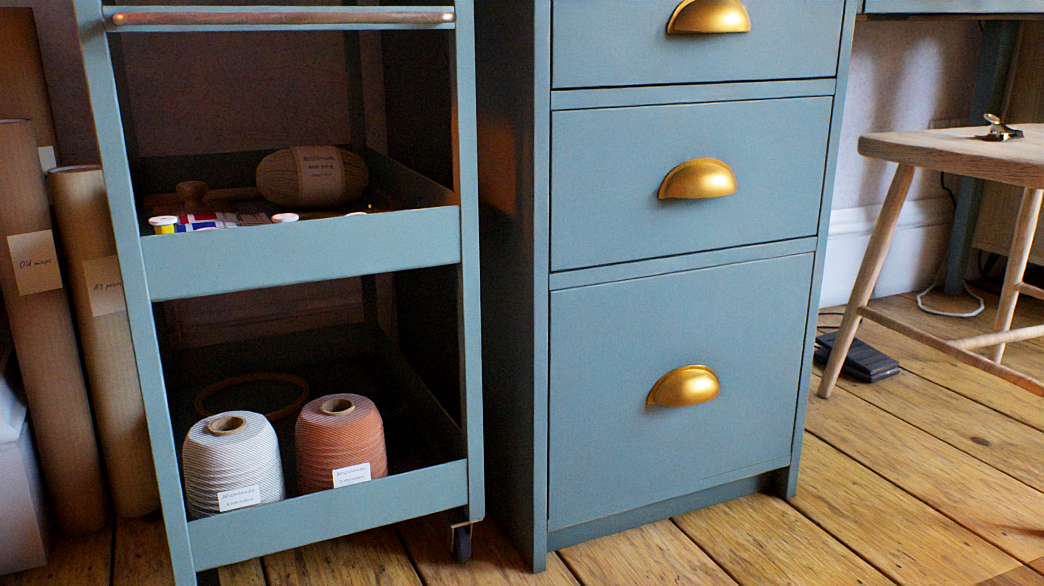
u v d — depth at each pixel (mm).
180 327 1257
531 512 927
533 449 896
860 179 1786
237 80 1207
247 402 1166
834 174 956
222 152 1146
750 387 1005
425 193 955
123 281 696
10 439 912
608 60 791
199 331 1271
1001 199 1844
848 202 1792
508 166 849
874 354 1483
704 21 795
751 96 873
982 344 1179
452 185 1023
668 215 876
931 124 1816
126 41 1133
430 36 1022
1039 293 1385
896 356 1558
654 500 995
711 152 874
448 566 967
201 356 1220
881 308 1817
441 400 1205
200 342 1276
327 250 763
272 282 751
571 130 797
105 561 979
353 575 951
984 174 1051
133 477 1050
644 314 903
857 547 996
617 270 870
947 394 1400
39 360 945
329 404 898
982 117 1762
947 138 1208
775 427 1045
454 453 994
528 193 812
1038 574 947
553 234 824
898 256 1874
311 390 1203
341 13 664
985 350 1584
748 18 825
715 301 939
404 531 1034
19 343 940
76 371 981
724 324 956
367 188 1172
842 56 908
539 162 793
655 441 966
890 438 1254
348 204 1081
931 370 1495
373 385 1218
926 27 1732
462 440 905
